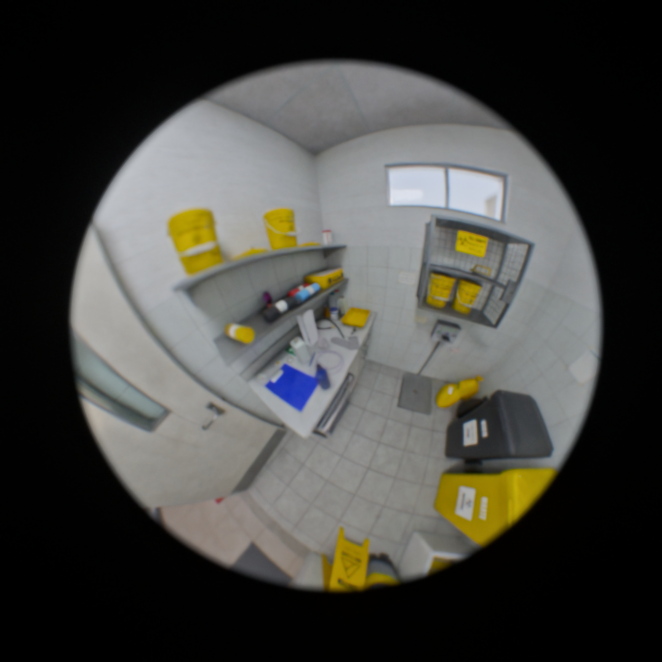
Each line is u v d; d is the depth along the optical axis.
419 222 0.604
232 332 0.439
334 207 0.820
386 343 1.464
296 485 0.533
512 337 0.485
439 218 0.387
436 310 0.696
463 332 0.842
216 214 0.281
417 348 1.256
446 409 0.940
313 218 0.848
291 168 0.440
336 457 0.788
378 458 0.730
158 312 0.192
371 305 1.277
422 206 0.511
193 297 0.332
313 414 0.510
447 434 0.683
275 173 0.387
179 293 0.267
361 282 1.181
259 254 0.387
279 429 0.889
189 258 0.195
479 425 0.373
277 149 0.272
